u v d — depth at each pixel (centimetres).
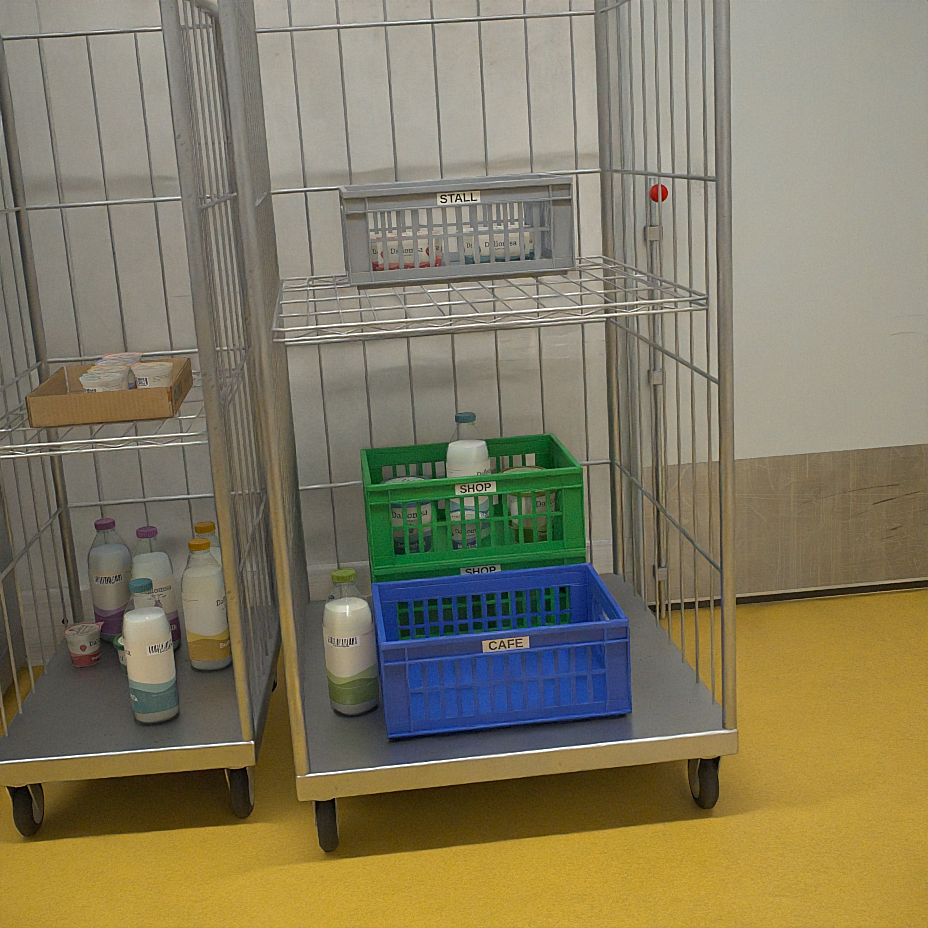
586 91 280.5
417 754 205.9
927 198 284.3
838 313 288.7
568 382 295.5
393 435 294.7
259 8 270.5
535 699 220.3
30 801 218.4
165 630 220.1
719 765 212.9
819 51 274.7
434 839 212.8
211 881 204.6
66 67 269.8
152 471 291.7
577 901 193.2
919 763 227.4
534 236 230.1
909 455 298.1
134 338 284.3
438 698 223.1
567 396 296.3
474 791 227.5
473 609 263.8
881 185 282.7
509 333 291.6
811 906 188.4
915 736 237.2
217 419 201.1
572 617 239.7
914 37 275.8
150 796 233.0
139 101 272.7
